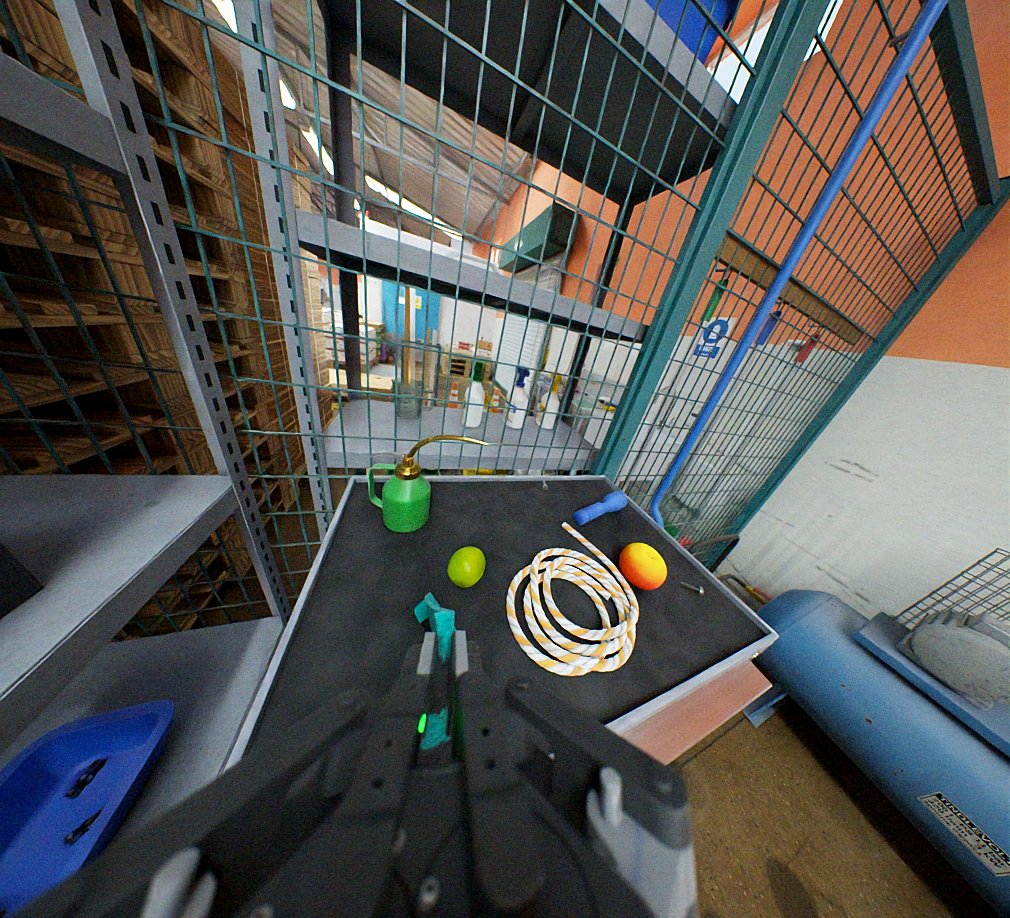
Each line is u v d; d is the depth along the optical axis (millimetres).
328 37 493
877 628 836
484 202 7055
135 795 345
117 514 308
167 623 798
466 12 430
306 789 68
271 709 205
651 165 672
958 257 870
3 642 193
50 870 293
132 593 254
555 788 69
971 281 865
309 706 211
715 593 432
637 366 642
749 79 429
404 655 260
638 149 631
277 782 54
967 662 651
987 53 848
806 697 868
